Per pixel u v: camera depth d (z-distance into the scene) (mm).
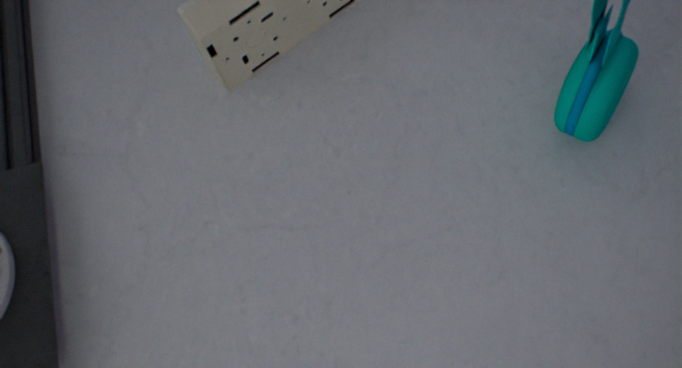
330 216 669
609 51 577
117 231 691
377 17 738
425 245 648
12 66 736
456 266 638
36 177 680
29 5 800
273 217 676
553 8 716
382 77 713
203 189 695
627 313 605
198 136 716
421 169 674
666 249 620
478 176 664
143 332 652
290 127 706
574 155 660
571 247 631
